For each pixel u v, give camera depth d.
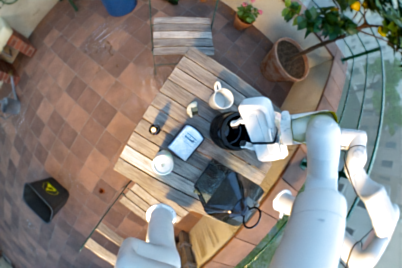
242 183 0.415
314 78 1.232
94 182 1.189
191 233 1.309
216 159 0.632
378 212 0.190
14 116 0.959
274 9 1.095
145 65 1.260
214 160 0.597
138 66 1.249
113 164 1.225
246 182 0.425
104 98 1.200
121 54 1.216
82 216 1.154
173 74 0.594
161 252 0.324
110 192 1.218
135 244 0.306
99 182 1.199
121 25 1.199
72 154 1.145
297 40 1.234
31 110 1.026
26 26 0.799
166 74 1.297
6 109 0.764
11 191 0.914
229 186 0.411
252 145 0.445
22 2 0.497
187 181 0.611
